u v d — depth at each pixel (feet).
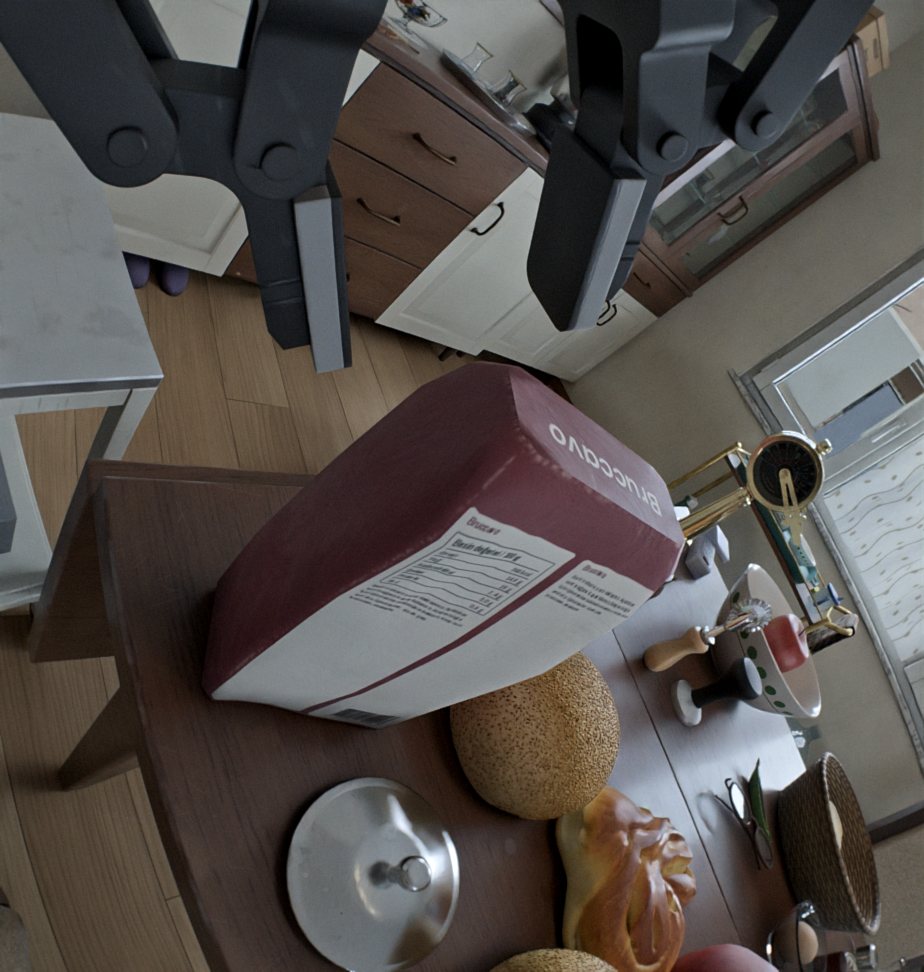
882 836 2.655
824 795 1.785
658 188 0.296
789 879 1.769
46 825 2.049
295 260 0.267
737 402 7.515
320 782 0.847
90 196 1.463
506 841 1.031
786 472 1.635
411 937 0.739
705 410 7.824
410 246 5.031
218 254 4.239
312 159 0.209
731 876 1.505
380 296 5.504
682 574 2.445
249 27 0.195
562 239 0.337
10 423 2.294
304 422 4.925
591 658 1.590
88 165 0.171
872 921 1.642
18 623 2.466
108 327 1.316
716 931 1.304
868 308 6.313
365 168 4.058
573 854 1.052
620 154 0.269
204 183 3.594
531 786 0.971
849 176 6.264
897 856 2.553
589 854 1.036
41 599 1.298
